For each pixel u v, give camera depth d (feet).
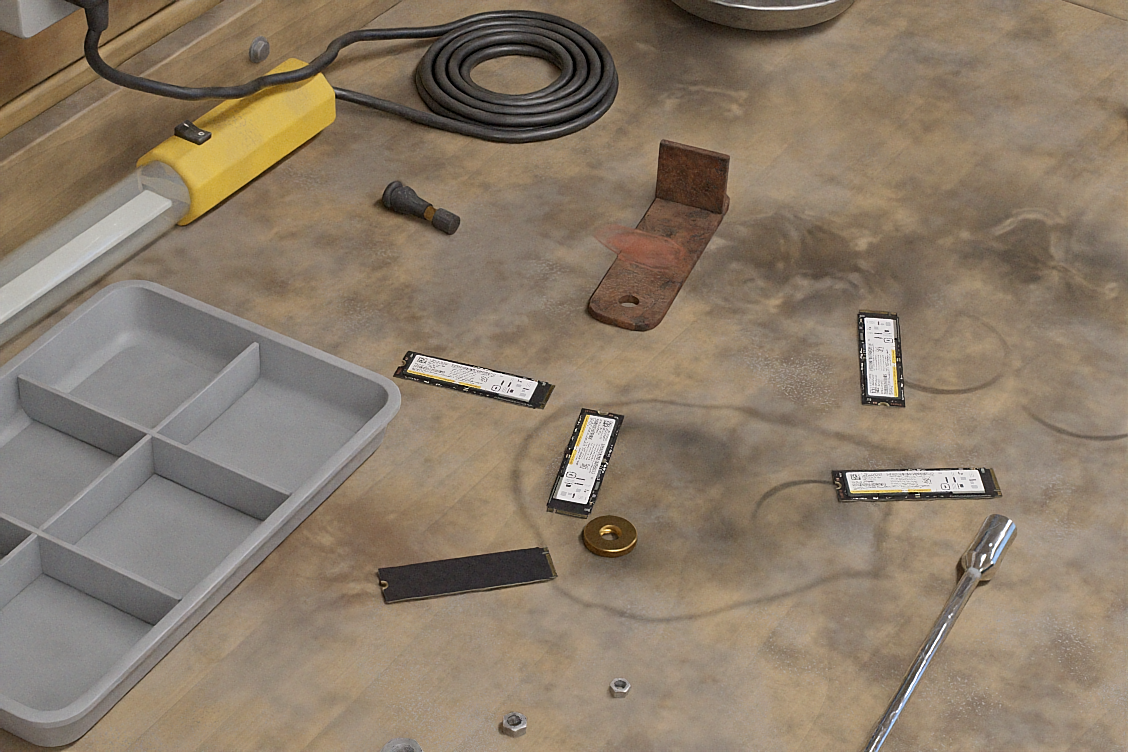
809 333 4.090
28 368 3.807
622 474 3.780
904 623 3.539
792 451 3.841
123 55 4.346
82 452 3.761
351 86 4.661
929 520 3.722
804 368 4.013
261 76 4.615
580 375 3.975
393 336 4.039
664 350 4.037
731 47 4.834
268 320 4.060
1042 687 3.447
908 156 4.540
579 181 4.431
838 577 3.612
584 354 4.020
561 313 4.108
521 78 4.709
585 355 4.018
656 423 3.884
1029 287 4.221
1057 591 3.607
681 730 3.353
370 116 4.579
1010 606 3.577
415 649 3.458
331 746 3.304
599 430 3.852
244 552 3.462
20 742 3.289
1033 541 3.693
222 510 3.667
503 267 4.207
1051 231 4.357
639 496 3.740
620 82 4.712
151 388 3.893
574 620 3.517
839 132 4.598
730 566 3.622
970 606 3.573
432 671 3.424
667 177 4.331
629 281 4.161
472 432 3.848
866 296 4.181
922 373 4.015
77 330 3.891
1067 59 4.846
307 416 3.852
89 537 3.608
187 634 3.464
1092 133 4.629
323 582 3.560
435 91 4.577
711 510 3.721
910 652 3.492
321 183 4.392
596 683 3.418
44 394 3.764
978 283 4.224
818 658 3.475
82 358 3.918
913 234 4.336
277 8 4.575
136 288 3.962
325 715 3.349
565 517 3.695
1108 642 3.525
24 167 4.109
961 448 3.863
